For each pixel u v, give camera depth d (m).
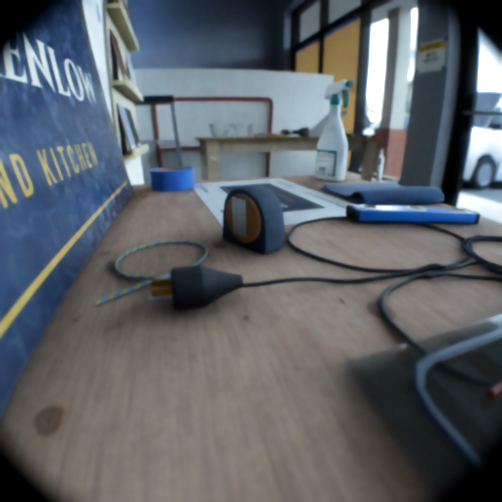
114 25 0.958
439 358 0.155
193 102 2.536
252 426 0.137
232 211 0.338
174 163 2.782
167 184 0.684
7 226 0.181
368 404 0.146
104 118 0.549
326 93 0.759
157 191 0.695
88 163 0.393
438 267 0.284
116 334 0.202
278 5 4.009
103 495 0.102
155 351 0.187
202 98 2.510
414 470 0.111
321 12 3.151
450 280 0.269
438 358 0.155
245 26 4.098
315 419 0.140
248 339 0.197
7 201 0.186
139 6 3.635
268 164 2.996
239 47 4.206
